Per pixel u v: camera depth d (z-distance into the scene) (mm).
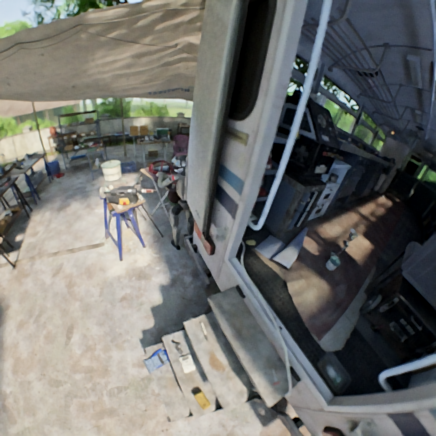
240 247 1208
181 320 1538
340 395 457
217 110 730
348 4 358
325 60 1036
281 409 914
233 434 745
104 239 2173
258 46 898
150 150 4969
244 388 708
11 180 1666
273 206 1352
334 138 975
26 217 2103
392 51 623
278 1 319
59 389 700
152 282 1824
